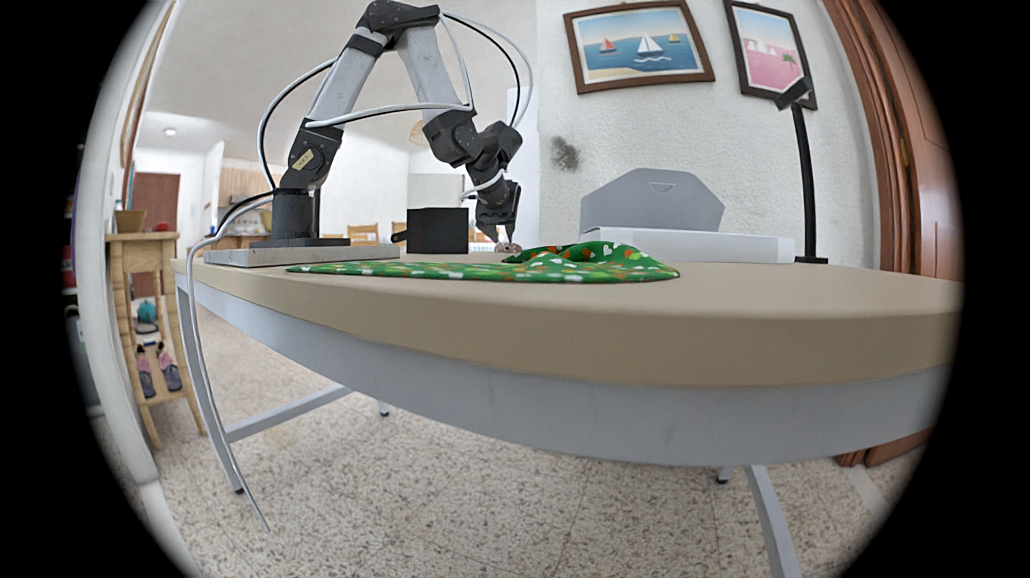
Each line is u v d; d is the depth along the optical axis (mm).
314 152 334
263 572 300
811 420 71
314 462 793
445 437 1081
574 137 928
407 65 436
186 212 3364
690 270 232
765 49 638
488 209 598
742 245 369
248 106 2570
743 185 746
